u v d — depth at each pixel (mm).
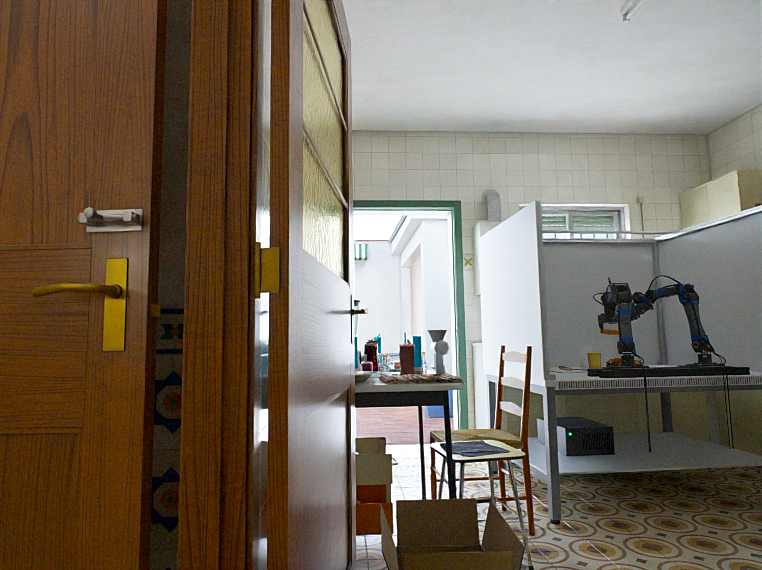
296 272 930
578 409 3644
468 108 3994
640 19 2900
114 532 857
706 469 3424
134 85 941
